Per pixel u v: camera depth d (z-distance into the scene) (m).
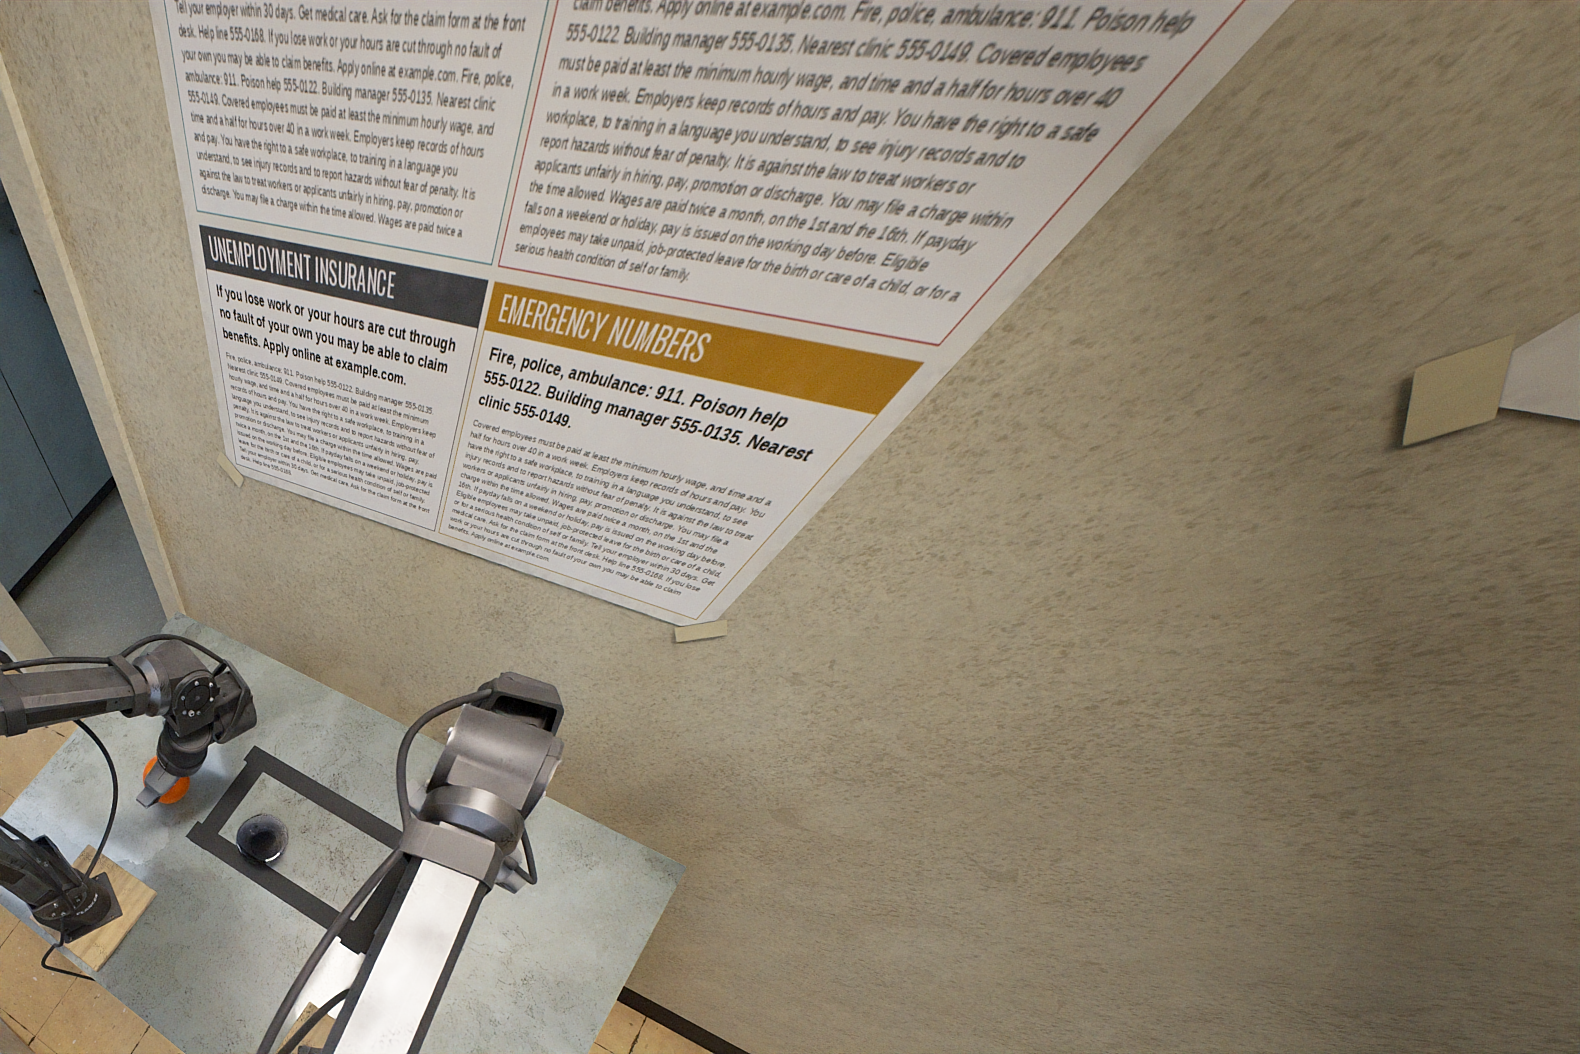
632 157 0.310
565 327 0.386
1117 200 0.247
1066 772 0.443
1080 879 0.509
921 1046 0.865
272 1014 0.681
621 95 0.295
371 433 0.530
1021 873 0.536
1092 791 0.444
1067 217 0.256
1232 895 0.451
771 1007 1.026
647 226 0.328
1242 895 0.447
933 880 0.598
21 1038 1.587
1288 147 0.220
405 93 0.337
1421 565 0.280
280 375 0.532
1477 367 0.233
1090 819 0.462
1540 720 0.299
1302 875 0.414
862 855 0.623
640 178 0.314
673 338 0.361
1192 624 0.340
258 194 0.421
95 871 0.768
